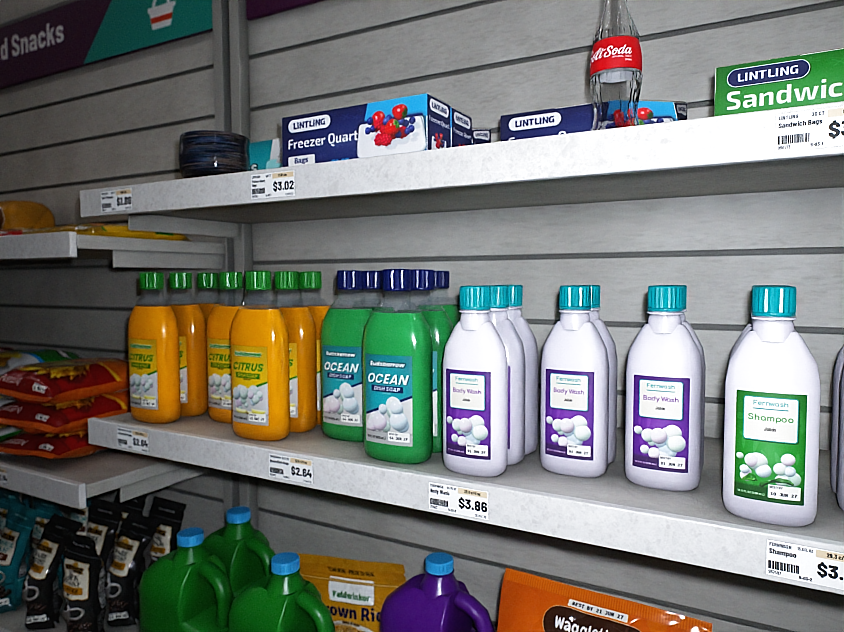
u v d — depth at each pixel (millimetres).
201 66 1277
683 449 627
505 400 683
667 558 559
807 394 532
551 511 609
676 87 848
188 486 1362
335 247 1138
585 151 575
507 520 632
